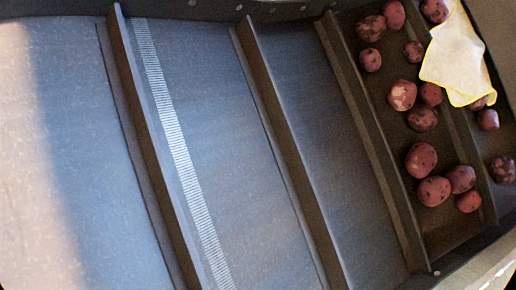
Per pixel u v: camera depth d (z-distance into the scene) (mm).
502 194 620
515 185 624
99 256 284
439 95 599
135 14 401
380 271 554
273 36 596
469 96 595
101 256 285
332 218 535
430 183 569
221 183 413
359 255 543
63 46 328
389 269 564
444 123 640
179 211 311
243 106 492
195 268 300
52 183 278
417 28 644
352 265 528
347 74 615
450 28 672
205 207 385
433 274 539
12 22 292
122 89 355
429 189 566
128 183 331
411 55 625
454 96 598
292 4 552
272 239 439
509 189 623
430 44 616
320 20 643
